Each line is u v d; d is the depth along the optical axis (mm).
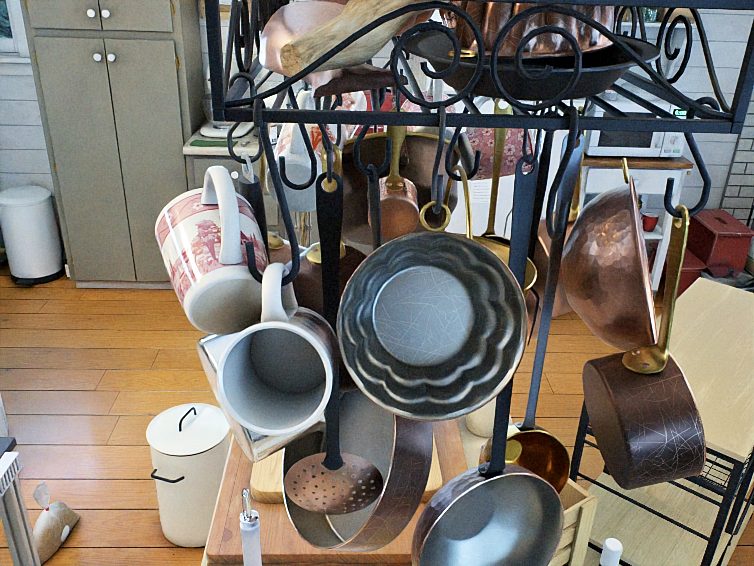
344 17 499
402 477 678
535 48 498
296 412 512
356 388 669
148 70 3351
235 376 509
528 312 968
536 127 460
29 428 2815
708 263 3885
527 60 621
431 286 553
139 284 3944
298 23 577
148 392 3062
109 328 3548
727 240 3825
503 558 849
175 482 2110
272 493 1204
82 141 3493
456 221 3425
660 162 3583
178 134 3493
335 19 498
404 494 683
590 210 678
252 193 575
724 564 2216
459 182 3336
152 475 2125
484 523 844
